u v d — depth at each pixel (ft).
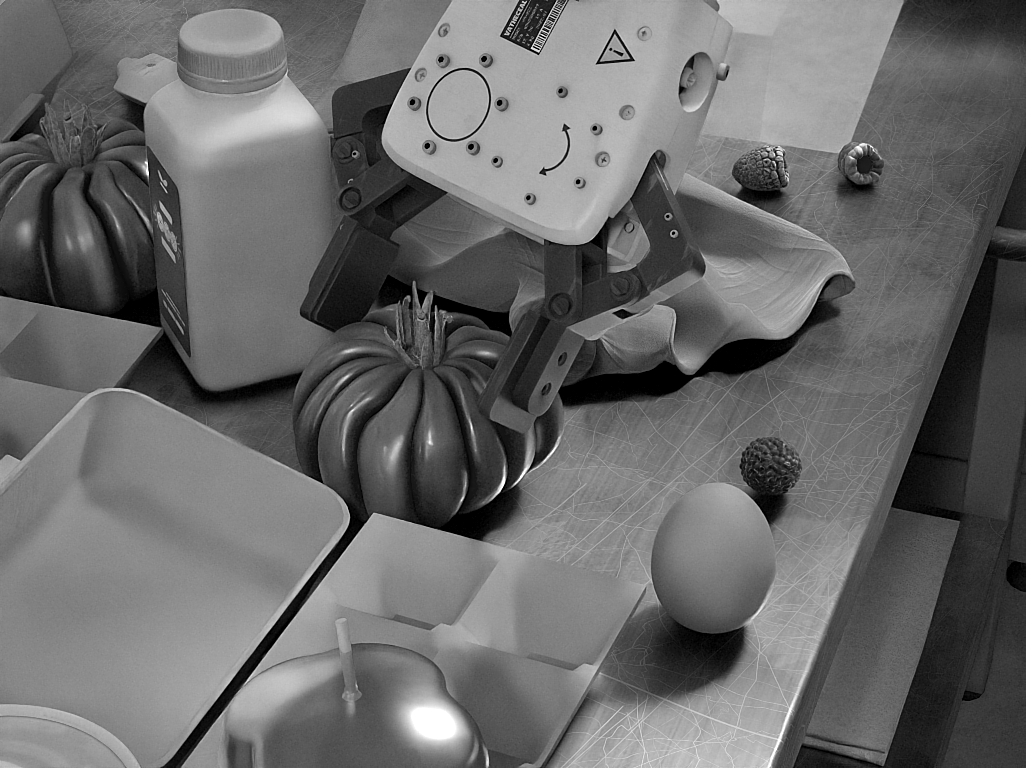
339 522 2.818
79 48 4.016
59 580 2.782
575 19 2.846
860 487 3.060
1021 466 6.715
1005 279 6.297
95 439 2.889
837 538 2.975
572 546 2.957
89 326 3.186
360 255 2.976
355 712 2.052
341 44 4.038
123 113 3.836
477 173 2.874
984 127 3.827
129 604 2.783
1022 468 7.095
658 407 3.197
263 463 2.853
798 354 3.302
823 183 3.679
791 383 3.246
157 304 3.388
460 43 2.916
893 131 3.814
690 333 3.266
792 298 3.384
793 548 2.958
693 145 2.907
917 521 6.629
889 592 6.373
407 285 3.434
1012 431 6.531
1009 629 7.335
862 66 3.989
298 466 3.084
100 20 4.100
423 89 2.930
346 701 2.061
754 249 3.469
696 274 2.806
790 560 2.939
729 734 2.689
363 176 2.973
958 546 6.593
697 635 2.825
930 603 6.339
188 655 2.749
